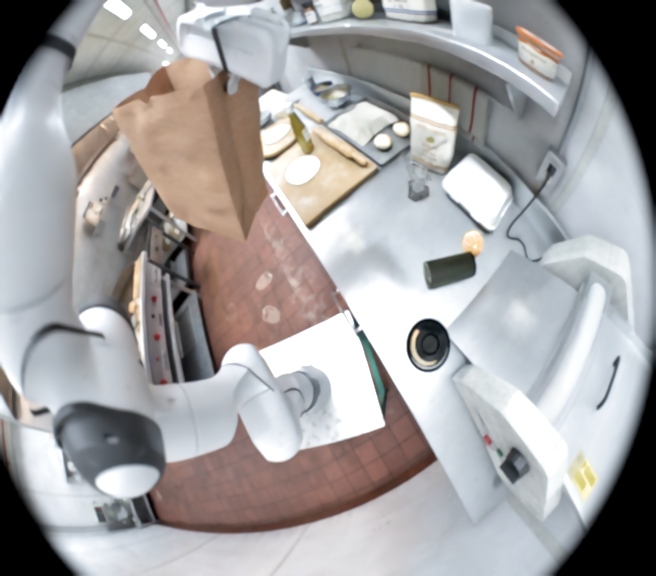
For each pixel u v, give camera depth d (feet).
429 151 1.851
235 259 7.056
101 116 2.673
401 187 2.174
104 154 6.145
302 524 3.288
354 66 2.578
